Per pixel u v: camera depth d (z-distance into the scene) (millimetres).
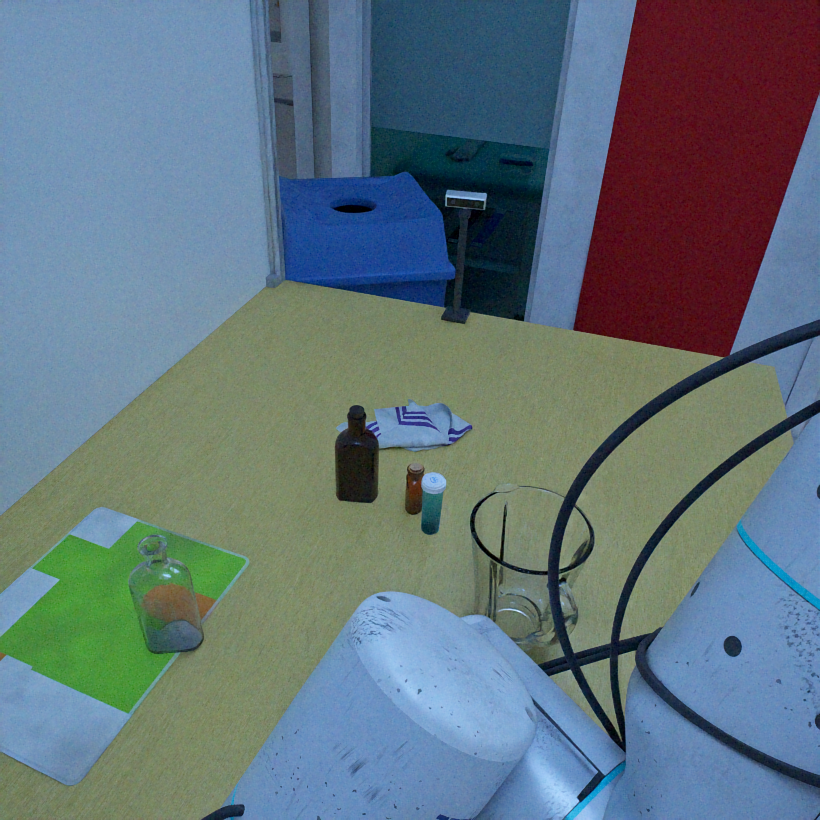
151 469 1191
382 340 1597
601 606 987
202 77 1354
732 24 1959
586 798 323
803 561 252
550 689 375
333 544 1065
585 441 1310
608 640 939
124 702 831
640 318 2526
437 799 273
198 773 767
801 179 2125
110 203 1180
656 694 292
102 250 1185
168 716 821
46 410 1134
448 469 1225
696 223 2286
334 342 1580
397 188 2157
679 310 2463
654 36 2038
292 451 1248
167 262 1373
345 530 1091
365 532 1089
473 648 325
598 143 2262
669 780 276
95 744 786
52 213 1059
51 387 1135
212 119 1418
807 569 250
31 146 993
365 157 2602
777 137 2075
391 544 1070
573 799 323
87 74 1066
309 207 2007
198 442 1258
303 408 1360
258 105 1575
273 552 1046
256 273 1744
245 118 1540
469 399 1411
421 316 1704
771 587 260
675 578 1036
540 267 2557
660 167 2229
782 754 252
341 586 998
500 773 283
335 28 2330
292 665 887
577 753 340
